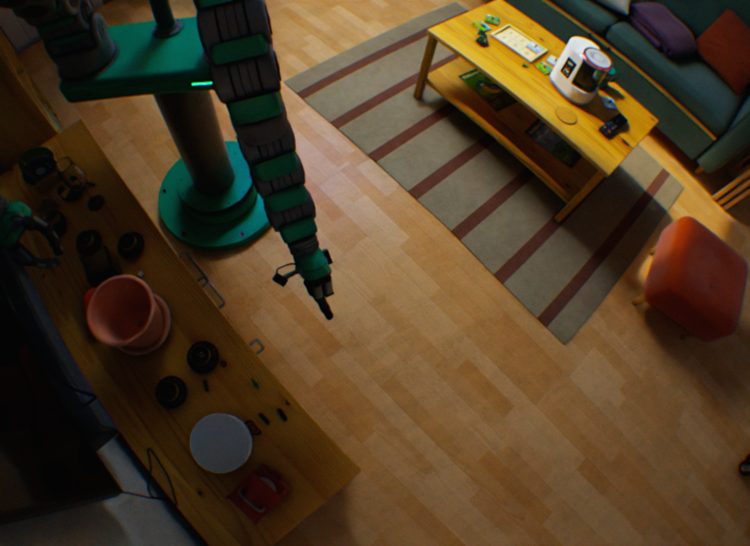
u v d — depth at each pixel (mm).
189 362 1031
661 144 2240
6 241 617
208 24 527
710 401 1683
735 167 2166
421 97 2115
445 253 1814
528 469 1519
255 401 1030
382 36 2279
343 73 2132
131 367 1021
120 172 1807
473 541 1404
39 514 435
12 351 650
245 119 634
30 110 1143
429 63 1882
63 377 775
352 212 1840
